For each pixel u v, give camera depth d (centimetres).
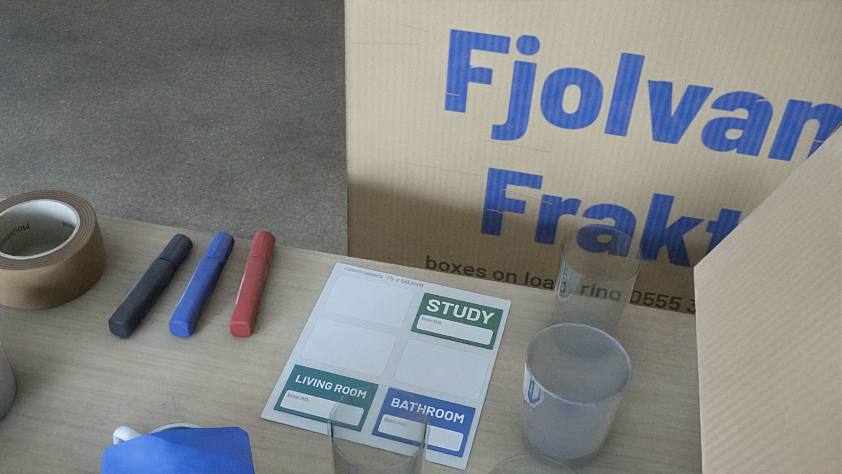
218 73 252.0
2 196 209.8
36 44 260.0
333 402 75.5
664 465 72.3
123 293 84.0
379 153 99.8
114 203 209.5
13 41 260.8
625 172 95.0
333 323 82.1
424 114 95.3
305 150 227.3
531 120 93.2
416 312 83.5
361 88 94.7
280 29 271.2
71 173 217.0
